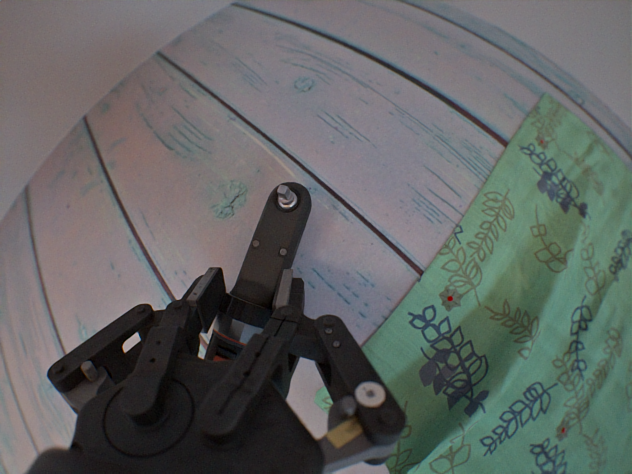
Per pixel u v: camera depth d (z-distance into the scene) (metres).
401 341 0.153
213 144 0.224
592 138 0.174
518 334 0.128
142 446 0.054
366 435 0.066
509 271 0.155
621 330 0.120
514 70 0.213
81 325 0.187
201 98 0.249
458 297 0.156
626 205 0.149
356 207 0.187
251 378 0.076
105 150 0.251
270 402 0.074
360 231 0.181
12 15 0.129
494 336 0.141
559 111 0.188
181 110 0.248
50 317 0.194
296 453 0.058
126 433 0.056
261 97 0.235
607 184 0.158
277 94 0.234
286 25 0.275
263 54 0.259
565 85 0.201
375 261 0.173
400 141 0.200
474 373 0.134
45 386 0.171
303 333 0.109
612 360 0.115
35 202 0.252
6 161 0.226
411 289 0.163
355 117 0.213
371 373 0.083
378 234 0.179
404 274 0.168
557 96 0.197
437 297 0.158
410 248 0.173
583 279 0.141
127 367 0.098
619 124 0.176
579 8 0.138
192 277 0.187
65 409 0.162
